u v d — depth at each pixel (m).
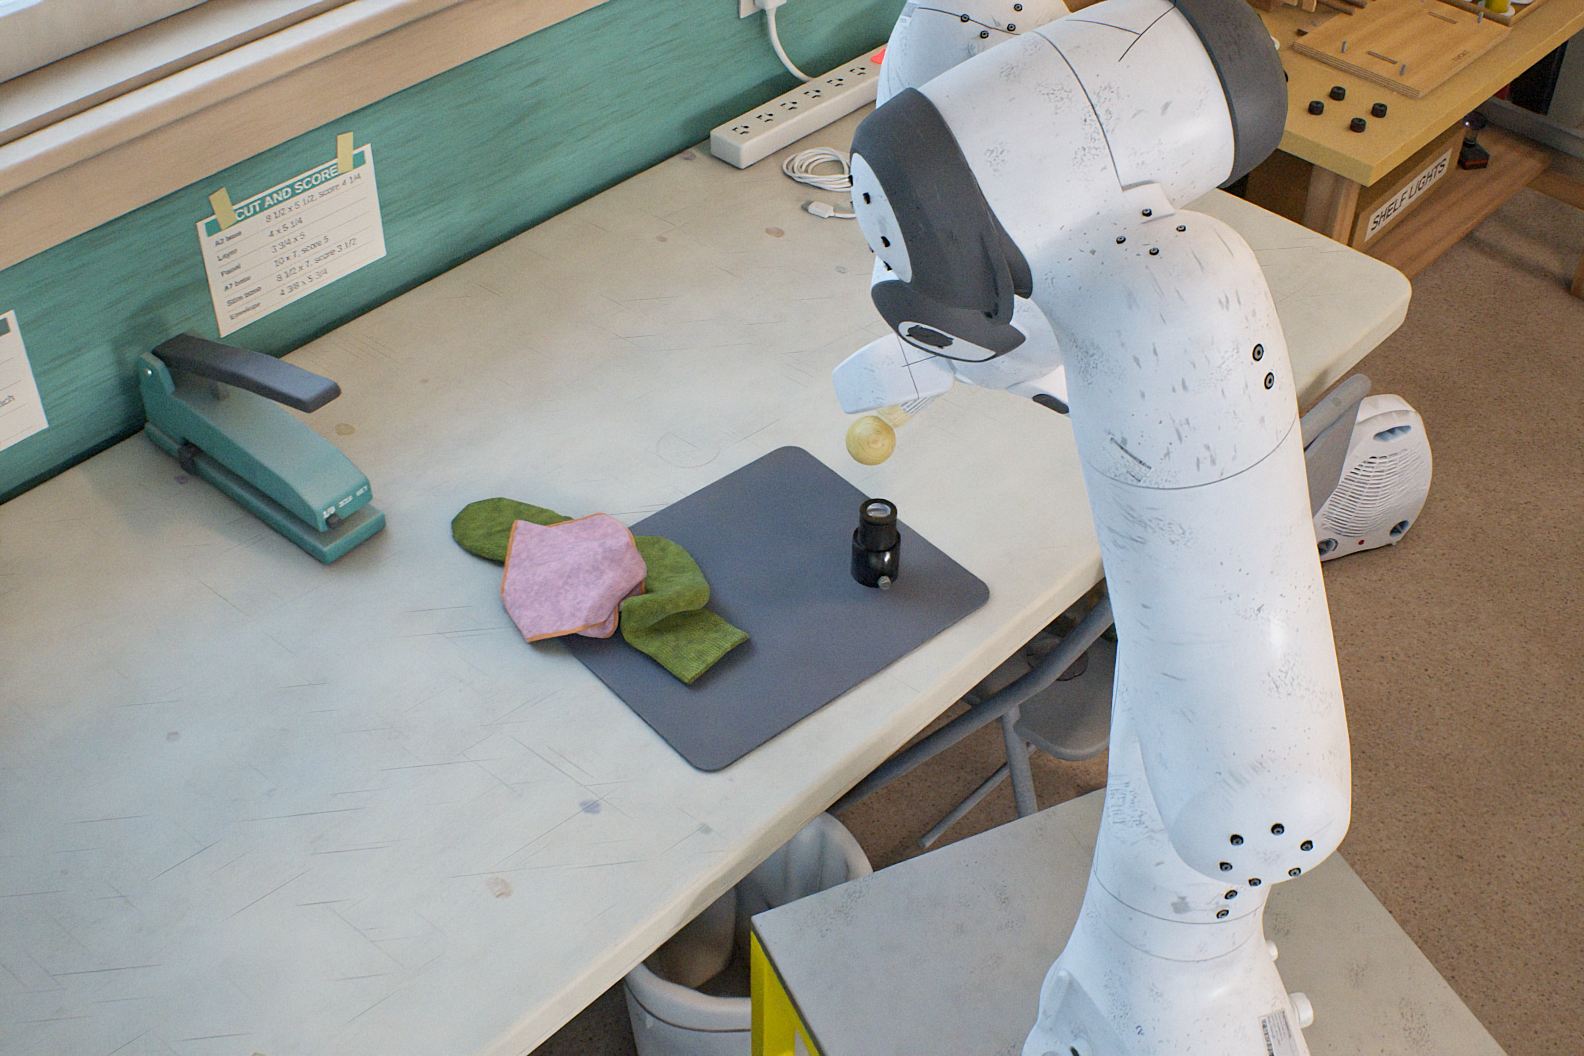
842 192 2.046
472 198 1.922
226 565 1.573
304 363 1.793
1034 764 2.397
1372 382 3.036
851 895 1.323
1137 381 0.838
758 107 2.120
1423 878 2.261
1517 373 3.065
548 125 1.954
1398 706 2.482
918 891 1.327
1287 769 0.918
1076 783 2.373
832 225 1.994
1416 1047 1.229
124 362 1.683
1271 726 0.923
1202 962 1.117
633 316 1.860
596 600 1.494
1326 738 0.934
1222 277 0.822
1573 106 3.551
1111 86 0.841
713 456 1.695
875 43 2.317
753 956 1.332
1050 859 1.350
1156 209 0.849
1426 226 3.000
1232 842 0.927
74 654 1.489
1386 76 2.134
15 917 1.289
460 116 1.854
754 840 1.367
